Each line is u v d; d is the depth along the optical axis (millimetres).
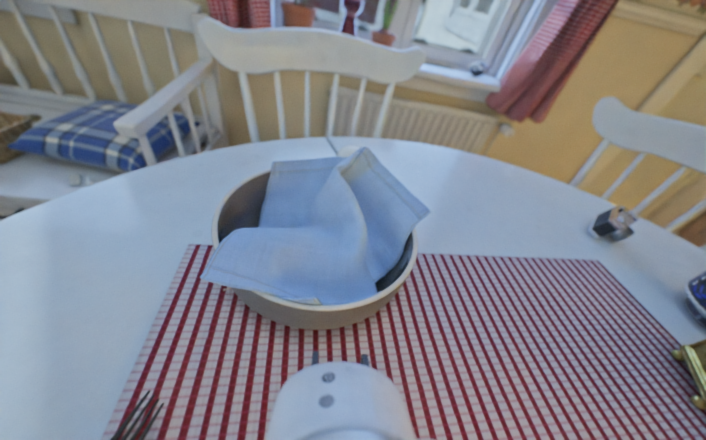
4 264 281
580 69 1144
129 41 1061
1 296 258
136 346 247
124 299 276
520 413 261
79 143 756
